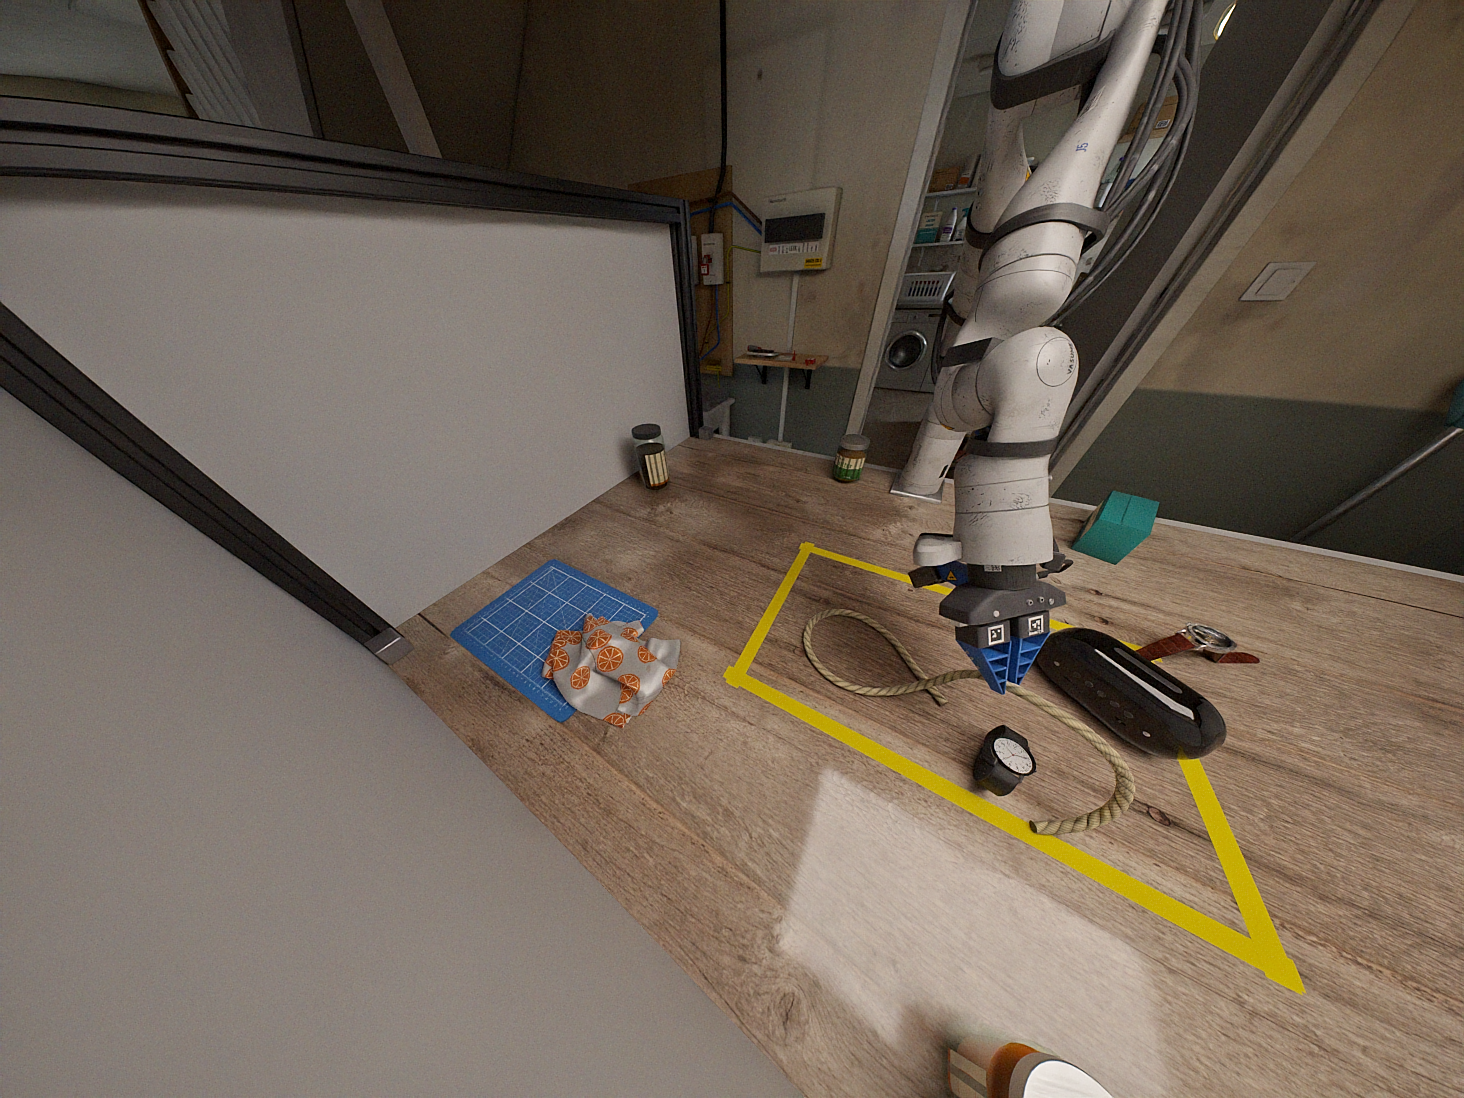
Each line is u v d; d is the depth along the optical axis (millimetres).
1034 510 296
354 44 1215
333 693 228
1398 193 797
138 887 60
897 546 688
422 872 128
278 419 409
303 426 427
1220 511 1255
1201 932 293
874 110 1119
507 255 554
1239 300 983
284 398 408
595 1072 106
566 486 792
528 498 718
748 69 1209
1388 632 498
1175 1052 250
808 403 1784
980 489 311
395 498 526
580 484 826
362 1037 67
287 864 88
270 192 360
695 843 349
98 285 302
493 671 510
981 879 322
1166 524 709
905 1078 247
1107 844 338
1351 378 969
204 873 71
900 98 1080
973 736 415
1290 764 382
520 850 235
